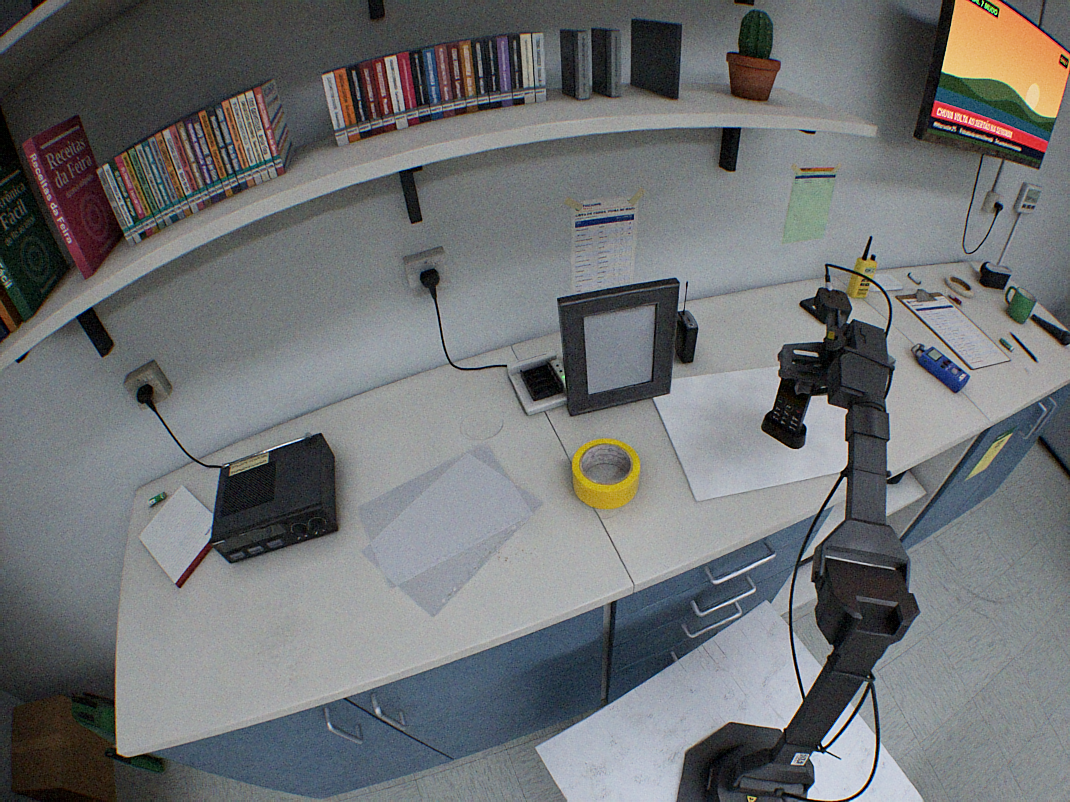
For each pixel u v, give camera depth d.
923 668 1.489
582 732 0.749
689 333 0.949
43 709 1.058
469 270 0.905
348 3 0.442
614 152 0.814
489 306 0.987
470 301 0.960
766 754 0.555
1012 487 1.927
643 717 0.761
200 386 0.813
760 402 0.944
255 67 0.455
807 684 0.777
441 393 0.980
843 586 0.430
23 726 0.998
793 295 1.180
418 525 0.803
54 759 0.963
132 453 0.823
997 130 0.775
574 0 0.555
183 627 0.688
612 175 0.852
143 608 0.704
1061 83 0.654
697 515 0.805
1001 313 1.218
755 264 1.157
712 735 0.731
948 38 0.559
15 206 0.305
